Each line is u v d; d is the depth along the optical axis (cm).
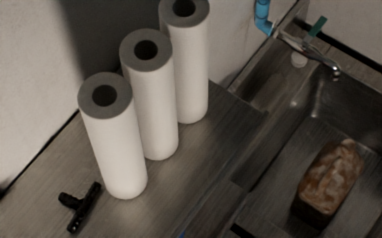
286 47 187.4
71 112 101.4
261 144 180.2
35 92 89.1
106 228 93.5
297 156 206.5
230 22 141.9
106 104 79.5
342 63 187.9
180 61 85.5
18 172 97.4
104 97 78.0
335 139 209.1
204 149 99.0
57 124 99.6
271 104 178.5
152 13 106.6
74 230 92.2
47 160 98.5
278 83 180.2
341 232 195.0
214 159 98.2
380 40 182.4
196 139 99.8
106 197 95.6
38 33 82.0
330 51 189.8
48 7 80.8
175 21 79.5
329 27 192.2
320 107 207.5
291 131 206.1
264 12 142.7
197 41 82.1
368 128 199.6
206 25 81.0
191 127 100.8
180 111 97.7
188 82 90.1
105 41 98.2
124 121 75.6
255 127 99.3
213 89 103.8
